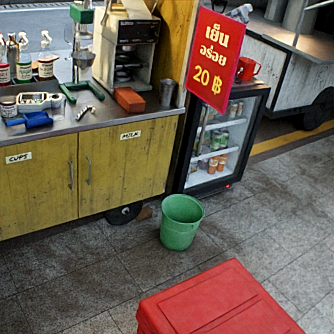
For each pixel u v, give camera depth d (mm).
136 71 1981
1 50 1523
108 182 1811
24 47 1577
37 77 1763
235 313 1213
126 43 1670
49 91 1747
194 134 2022
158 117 1752
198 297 1244
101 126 1581
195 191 2355
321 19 3770
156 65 1894
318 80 3249
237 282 1323
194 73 1636
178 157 2161
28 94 1592
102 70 1831
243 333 1142
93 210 1867
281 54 2888
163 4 1716
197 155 2049
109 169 1763
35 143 1443
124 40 1654
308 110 3415
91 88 1805
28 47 4664
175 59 1737
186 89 1747
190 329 1133
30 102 1529
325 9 3695
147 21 1660
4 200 1512
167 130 1832
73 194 1724
